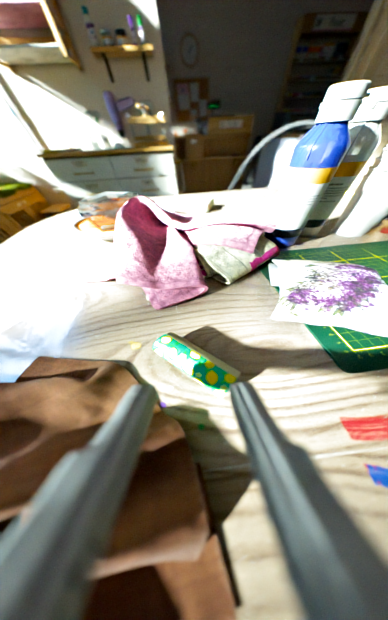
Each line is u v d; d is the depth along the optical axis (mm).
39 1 714
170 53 2424
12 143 1228
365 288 117
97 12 855
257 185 2288
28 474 69
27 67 967
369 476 82
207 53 2459
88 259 197
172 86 2683
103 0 832
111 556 53
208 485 82
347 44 2475
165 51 2405
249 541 70
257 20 2282
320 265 144
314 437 93
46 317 169
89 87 1052
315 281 127
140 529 60
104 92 1032
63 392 104
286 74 2666
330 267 139
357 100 129
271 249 198
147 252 170
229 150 2280
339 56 2526
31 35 887
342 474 83
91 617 56
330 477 82
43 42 901
